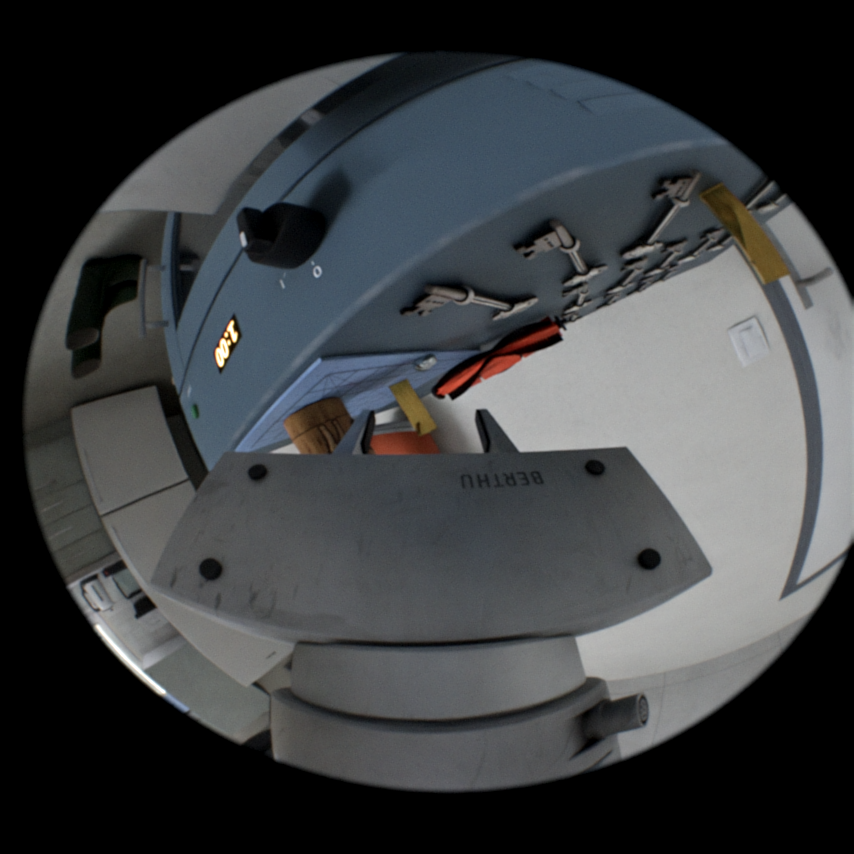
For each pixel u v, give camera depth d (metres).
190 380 0.198
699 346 0.370
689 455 0.429
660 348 0.407
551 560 0.052
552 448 0.548
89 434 0.588
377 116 0.063
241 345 0.139
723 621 0.420
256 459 0.075
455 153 0.062
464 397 0.594
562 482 0.073
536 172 0.057
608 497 0.067
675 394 0.416
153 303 0.609
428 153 0.065
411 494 0.068
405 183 0.074
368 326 0.121
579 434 0.517
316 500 0.064
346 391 0.214
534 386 0.528
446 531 0.059
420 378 0.329
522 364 0.525
